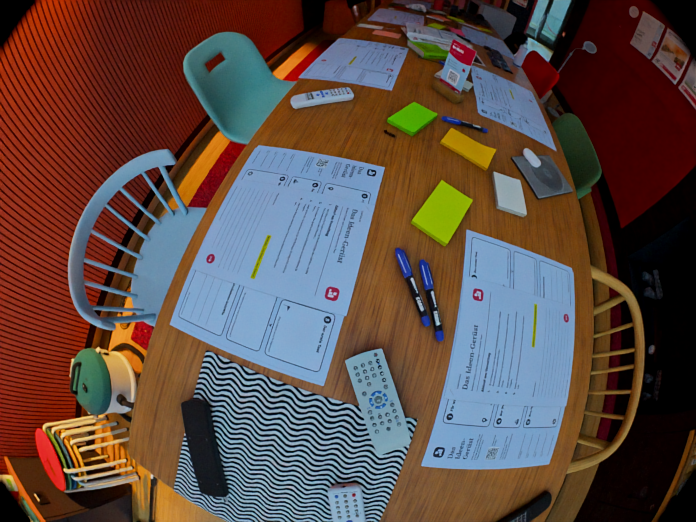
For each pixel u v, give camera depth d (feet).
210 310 1.256
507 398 1.073
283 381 1.138
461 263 1.367
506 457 0.940
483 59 2.556
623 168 2.703
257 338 1.210
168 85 3.157
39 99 0.837
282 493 0.904
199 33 3.066
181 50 2.947
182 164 4.862
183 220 2.557
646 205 2.115
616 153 2.866
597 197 3.918
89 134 2.043
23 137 0.846
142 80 2.541
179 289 1.299
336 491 0.874
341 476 0.954
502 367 1.139
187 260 1.366
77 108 1.603
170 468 0.895
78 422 1.965
